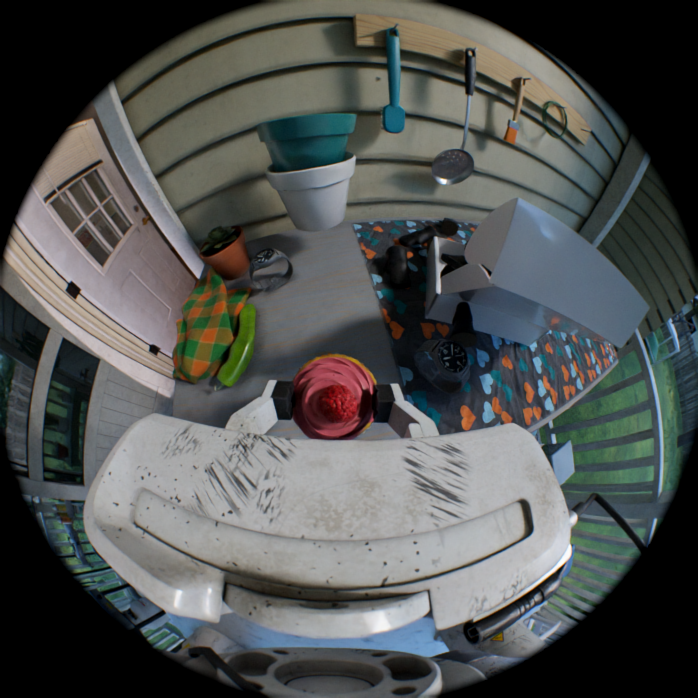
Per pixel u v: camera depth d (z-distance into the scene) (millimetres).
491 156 272
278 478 55
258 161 273
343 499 51
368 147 286
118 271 640
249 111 165
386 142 276
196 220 346
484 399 254
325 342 304
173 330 1208
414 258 372
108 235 886
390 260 338
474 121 194
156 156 155
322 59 90
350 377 126
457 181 337
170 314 1192
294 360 294
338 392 97
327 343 303
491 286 117
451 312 280
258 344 308
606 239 444
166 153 163
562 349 275
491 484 51
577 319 96
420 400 261
